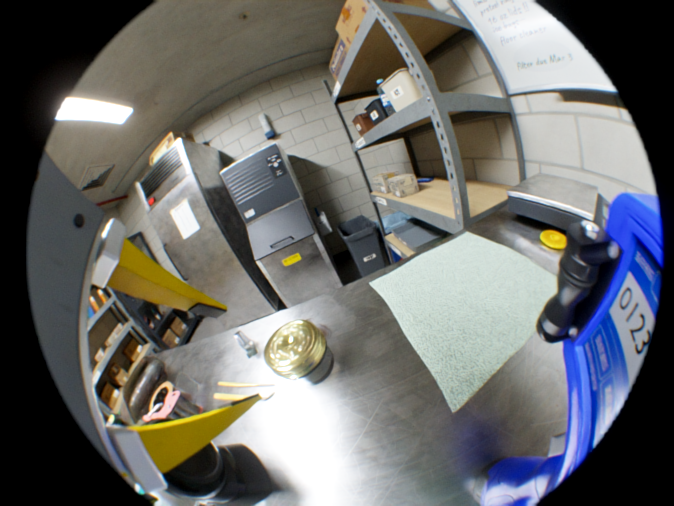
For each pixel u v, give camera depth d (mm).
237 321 1634
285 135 1732
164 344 1404
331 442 130
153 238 1746
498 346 152
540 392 73
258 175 1299
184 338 1808
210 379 253
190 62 477
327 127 1785
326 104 1658
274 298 1776
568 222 183
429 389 155
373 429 135
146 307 1627
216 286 1440
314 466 102
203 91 942
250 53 775
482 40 193
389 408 153
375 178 1144
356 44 369
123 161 822
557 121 191
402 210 879
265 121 1540
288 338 219
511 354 133
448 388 144
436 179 1025
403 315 268
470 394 125
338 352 252
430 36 314
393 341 235
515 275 221
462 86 488
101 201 854
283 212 1418
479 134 595
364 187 2163
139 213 1531
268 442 135
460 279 278
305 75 1435
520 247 261
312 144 1839
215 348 341
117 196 1174
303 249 1419
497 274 244
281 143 1761
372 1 141
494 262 269
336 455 113
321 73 1456
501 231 330
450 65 443
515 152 462
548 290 159
